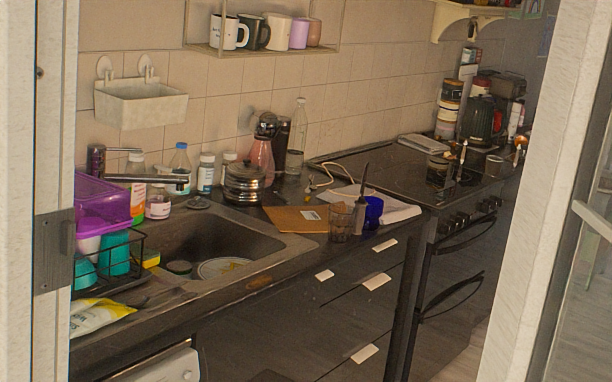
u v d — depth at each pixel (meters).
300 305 2.162
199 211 2.296
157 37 2.131
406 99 3.546
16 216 0.532
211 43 2.248
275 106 2.686
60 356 0.629
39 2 0.520
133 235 2.081
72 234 0.591
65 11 0.539
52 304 0.606
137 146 2.175
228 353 1.918
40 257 0.581
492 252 3.586
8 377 0.566
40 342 0.606
